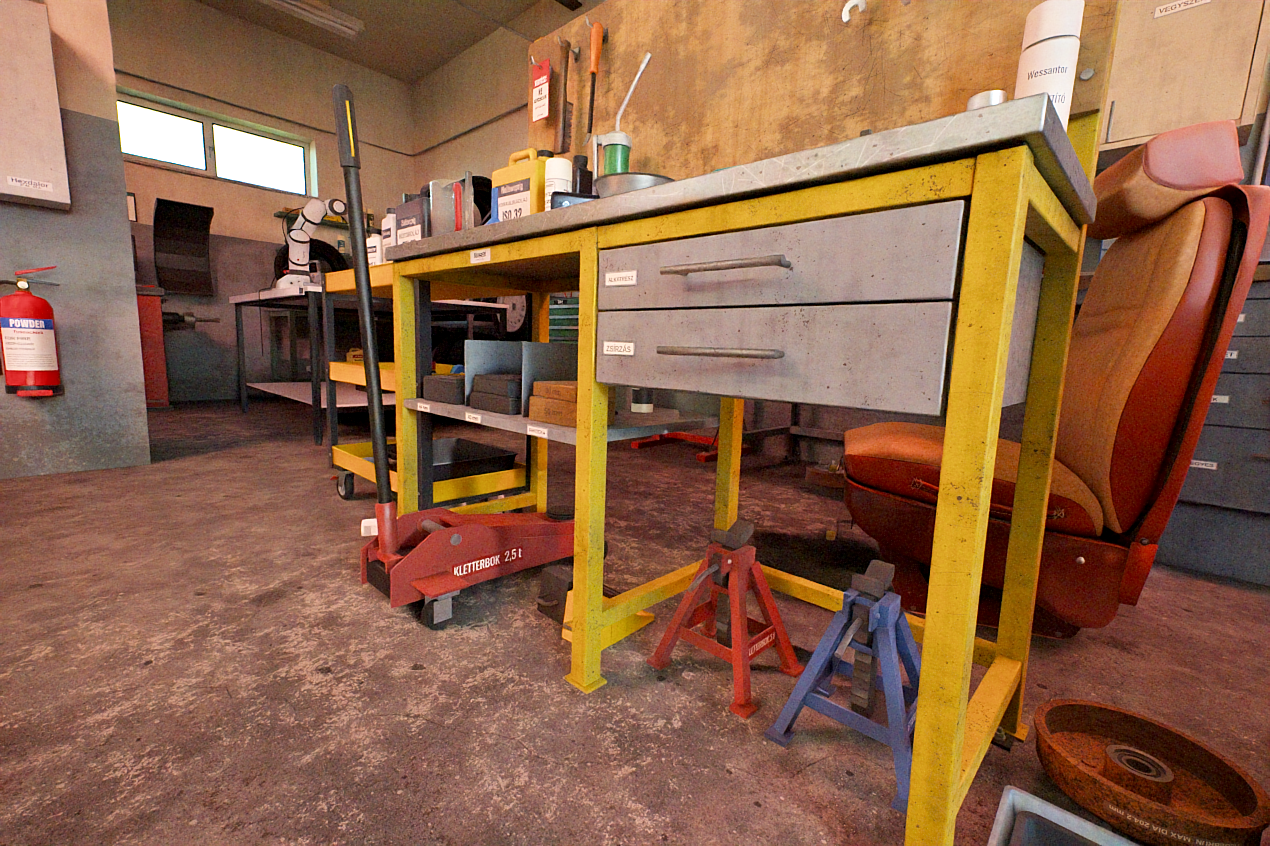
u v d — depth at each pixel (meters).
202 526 1.819
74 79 2.336
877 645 0.856
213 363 5.187
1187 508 1.747
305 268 3.649
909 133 0.570
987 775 0.855
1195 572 1.728
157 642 1.139
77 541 1.666
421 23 4.987
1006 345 0.555
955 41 0.912
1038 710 0.853
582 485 0.982
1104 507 1.217
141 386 2.579
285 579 1.443
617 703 0.986
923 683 0.609
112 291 2.477
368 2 4.720
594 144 1.356
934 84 0.936
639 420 1.195
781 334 0.697
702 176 0.746
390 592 1.207
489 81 5.168
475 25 4.979
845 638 0.812
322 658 1.095
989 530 1.262
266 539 1.718
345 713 0.939
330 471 2.603
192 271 4.966
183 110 4.991
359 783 0.796
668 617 1.301
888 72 0.983
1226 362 1.635
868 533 1.352
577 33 1.514
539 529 1.505
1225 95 1.882
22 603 1.289
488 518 1.480
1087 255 2.331
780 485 2.627
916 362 0.591
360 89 5.818
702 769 0.839
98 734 0.883
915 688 0.898
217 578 1.439
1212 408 1.660
